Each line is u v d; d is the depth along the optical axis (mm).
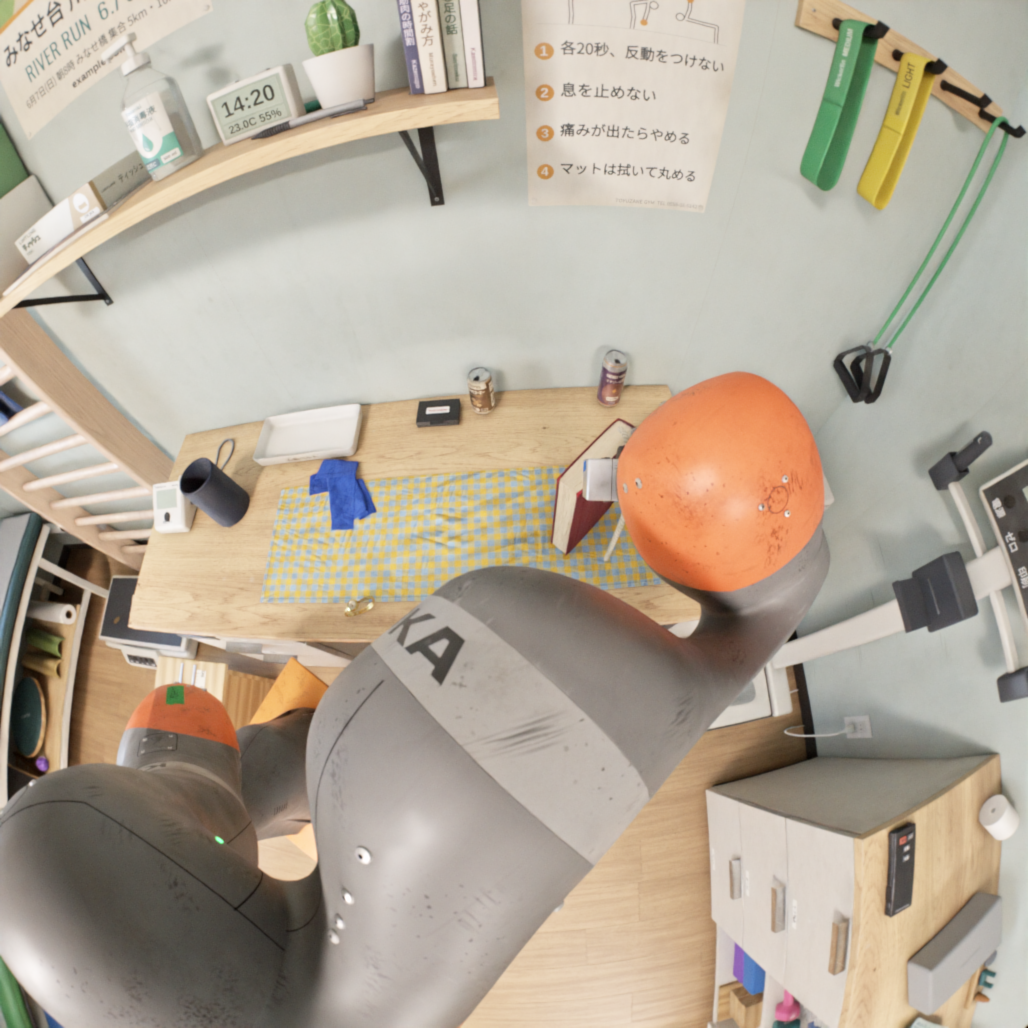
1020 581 352
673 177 493
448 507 794
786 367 858
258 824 418
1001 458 460
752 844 716
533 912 98
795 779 862
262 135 274
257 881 117
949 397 580
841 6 168
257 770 479
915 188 393
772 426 170
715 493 177
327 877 104
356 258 606
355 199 511
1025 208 239
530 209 554
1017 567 361
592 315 751
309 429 909
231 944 76
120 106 252
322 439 892
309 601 716
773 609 212
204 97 302
